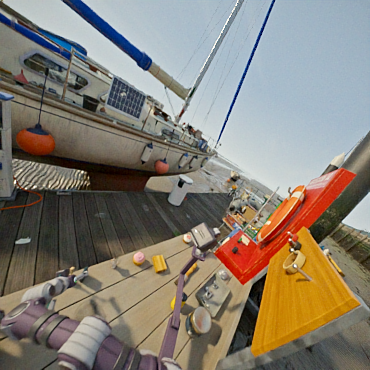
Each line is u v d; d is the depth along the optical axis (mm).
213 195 5045
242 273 924
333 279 229
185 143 3774
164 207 2631
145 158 2406
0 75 973
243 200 3997
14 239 872
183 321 464
